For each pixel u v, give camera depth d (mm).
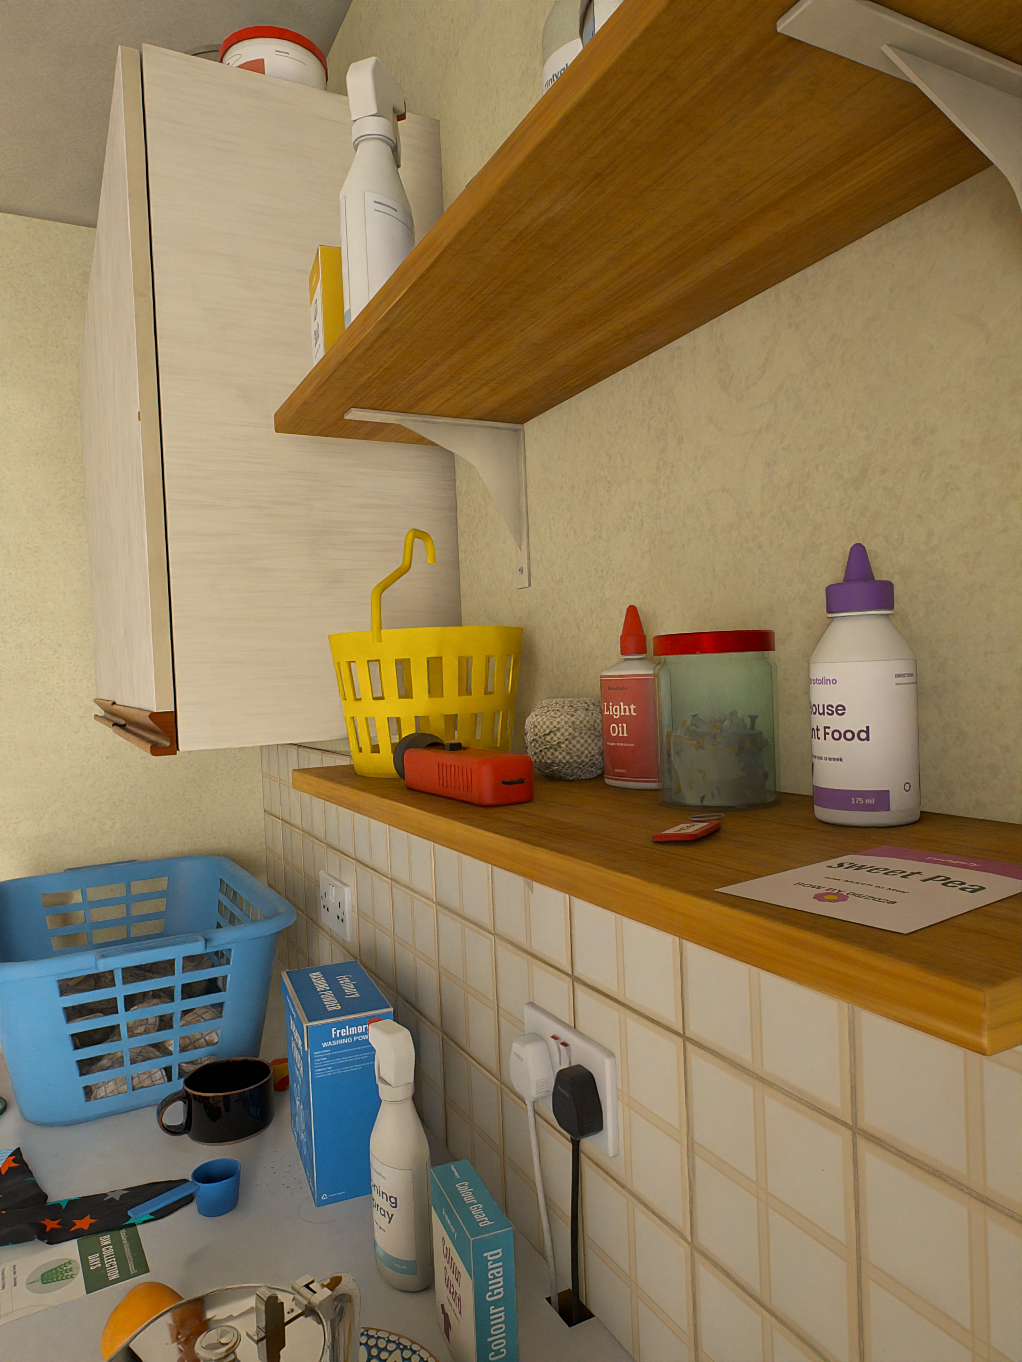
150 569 846
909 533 480
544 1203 828
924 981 239
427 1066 1133
